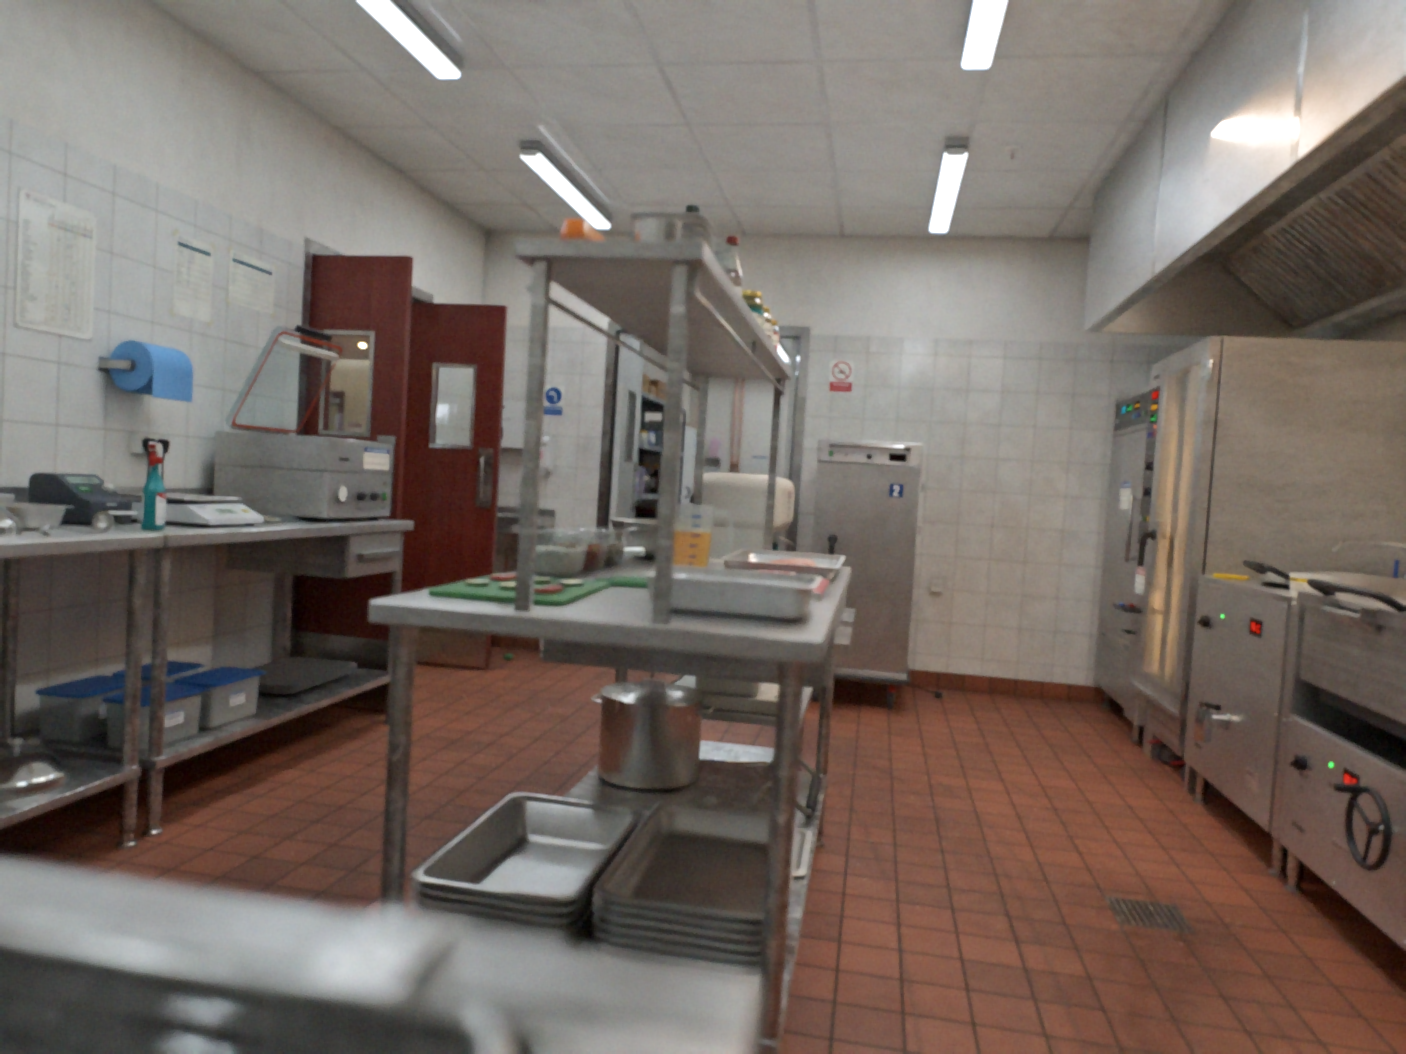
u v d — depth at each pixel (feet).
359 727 13.731
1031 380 18.731
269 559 12.583
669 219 5.287
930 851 10.256
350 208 15.502
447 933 1.524
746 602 5.654
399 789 5.557
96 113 10.502
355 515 12.781
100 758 9.447
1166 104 11.856
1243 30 9.314
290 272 14.073
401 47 11.913
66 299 10.270
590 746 13.485
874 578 16.678
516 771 12.141
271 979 1.352
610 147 15.029
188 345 12.123
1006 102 12.440
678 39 11.243
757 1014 1.466
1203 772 12.018
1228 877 10.036
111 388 10.963
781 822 5.138
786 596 5.601
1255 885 9.862
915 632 19.274
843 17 10.486
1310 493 12.603
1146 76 11.455
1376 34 6.655
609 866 6.013
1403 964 8.278
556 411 20.516
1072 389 18.596
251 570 12.636
